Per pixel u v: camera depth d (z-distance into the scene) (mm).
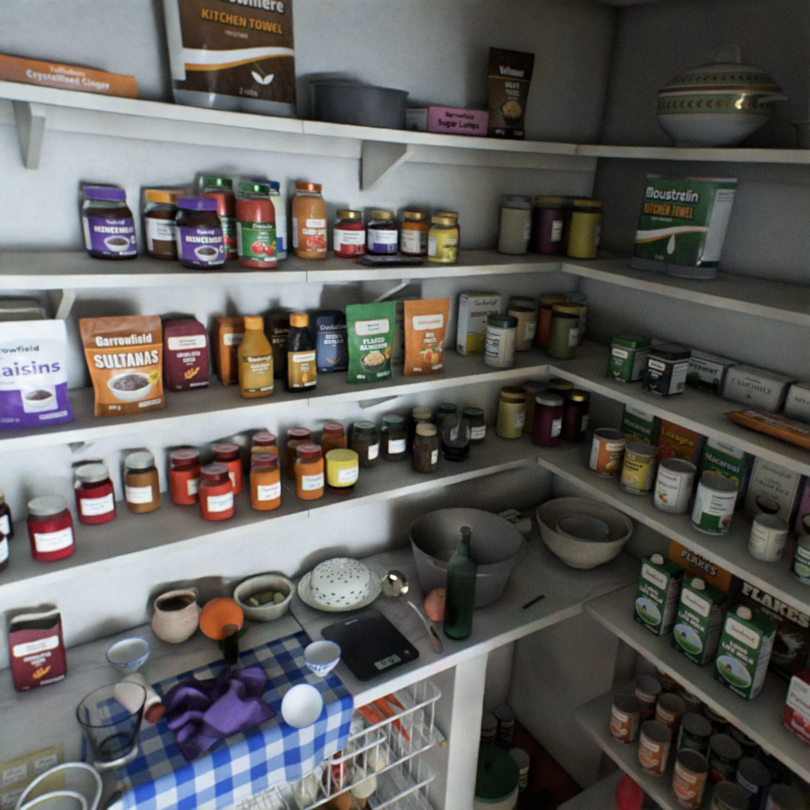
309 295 1771
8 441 1283
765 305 1442
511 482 2420
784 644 1768
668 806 1877
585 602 2021
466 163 1881
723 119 1554
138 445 1659
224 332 1579
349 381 1701
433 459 1901
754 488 1784
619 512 2253
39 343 1307
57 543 1424
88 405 1456
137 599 1786
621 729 2026
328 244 1756
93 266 1339
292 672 1679
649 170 2012
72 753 1457
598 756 2416
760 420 1559
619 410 2229
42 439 1311
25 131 1271
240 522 1611
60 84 1207
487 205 1987
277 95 1411
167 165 1506
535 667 2626
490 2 1800
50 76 1197
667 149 1569
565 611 1980
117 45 1401
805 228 1690
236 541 1886
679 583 1866
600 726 2097
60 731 1506
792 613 1737
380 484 1833
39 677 1603
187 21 1303
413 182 1834
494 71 1725
